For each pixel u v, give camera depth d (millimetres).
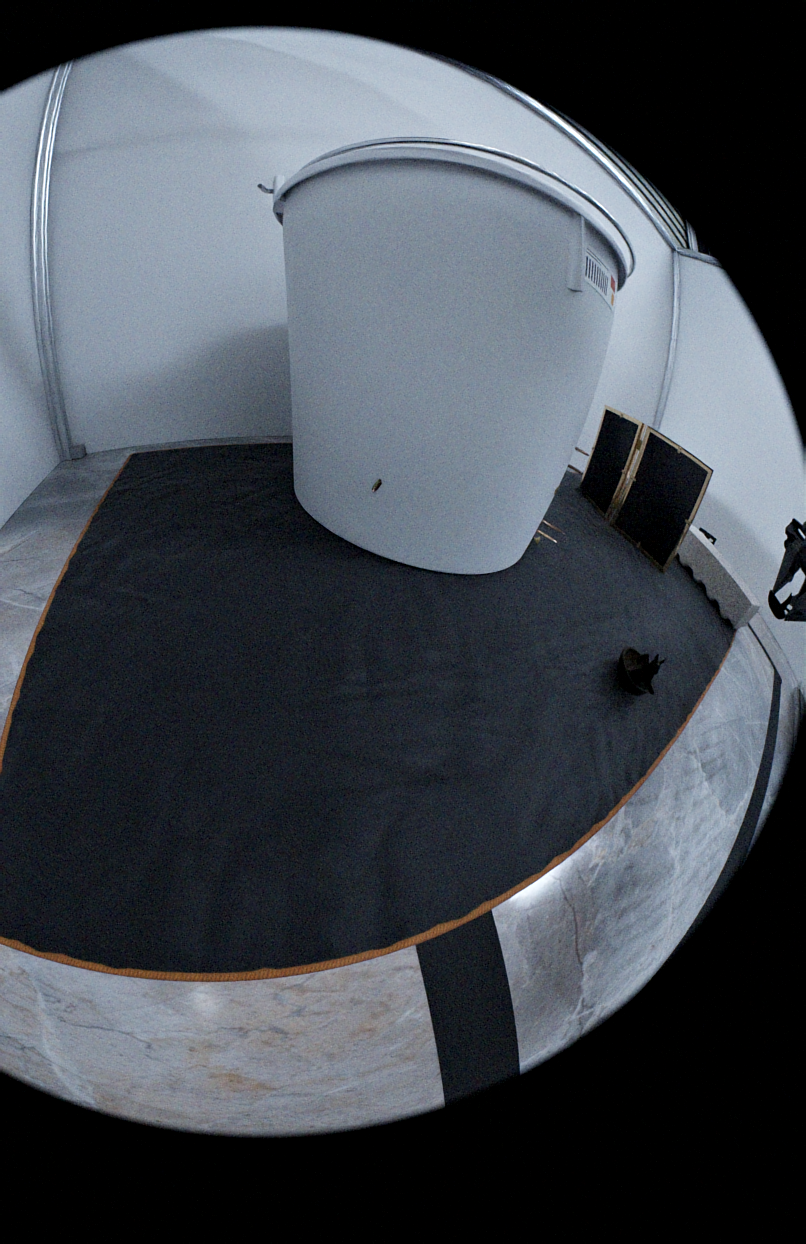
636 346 325
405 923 77
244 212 258
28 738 136
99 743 140
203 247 289
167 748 141
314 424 236
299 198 124
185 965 66
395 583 231
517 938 57
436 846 102
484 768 127
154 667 176
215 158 189
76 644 186
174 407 439
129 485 354
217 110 120
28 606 209
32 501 341
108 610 208
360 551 259
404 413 175
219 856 105
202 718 155
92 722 148
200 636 194
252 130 155
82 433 437
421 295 123
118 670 174
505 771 123
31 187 145
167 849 105
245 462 399
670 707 118
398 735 146
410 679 170
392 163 70
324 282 155
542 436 151
